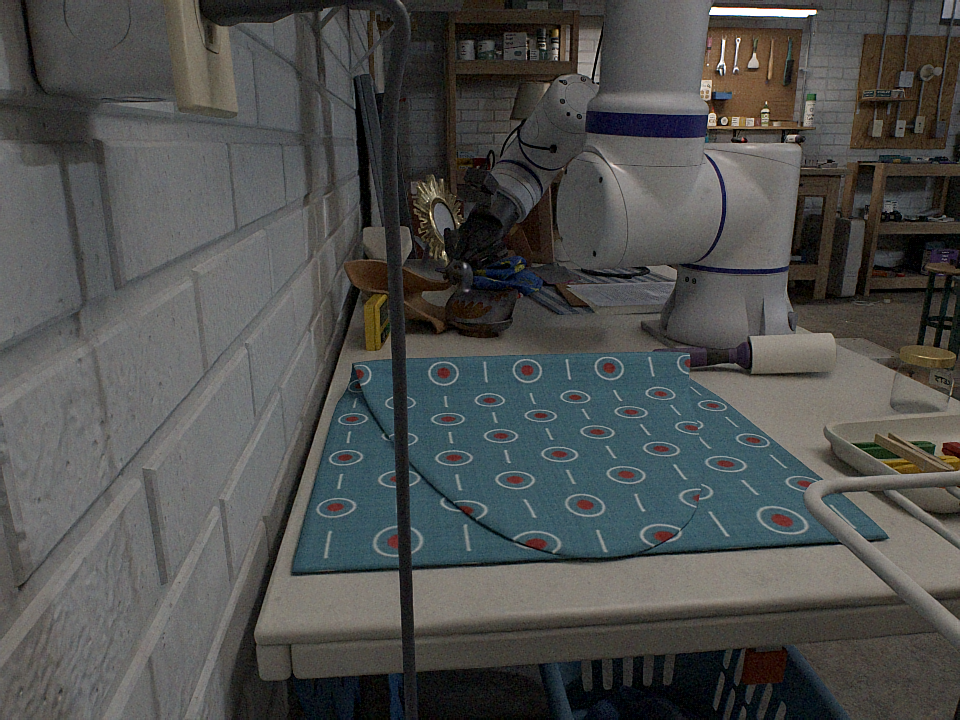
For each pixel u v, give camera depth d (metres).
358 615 0.455
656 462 0.650
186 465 0.389
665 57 0.844
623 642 0.468
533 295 1.410
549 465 0.646
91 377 0.277
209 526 0.436
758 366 0.913
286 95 0.757
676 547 0.523
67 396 0.257
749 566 0.506
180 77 0.233
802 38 4.883
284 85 0.746
